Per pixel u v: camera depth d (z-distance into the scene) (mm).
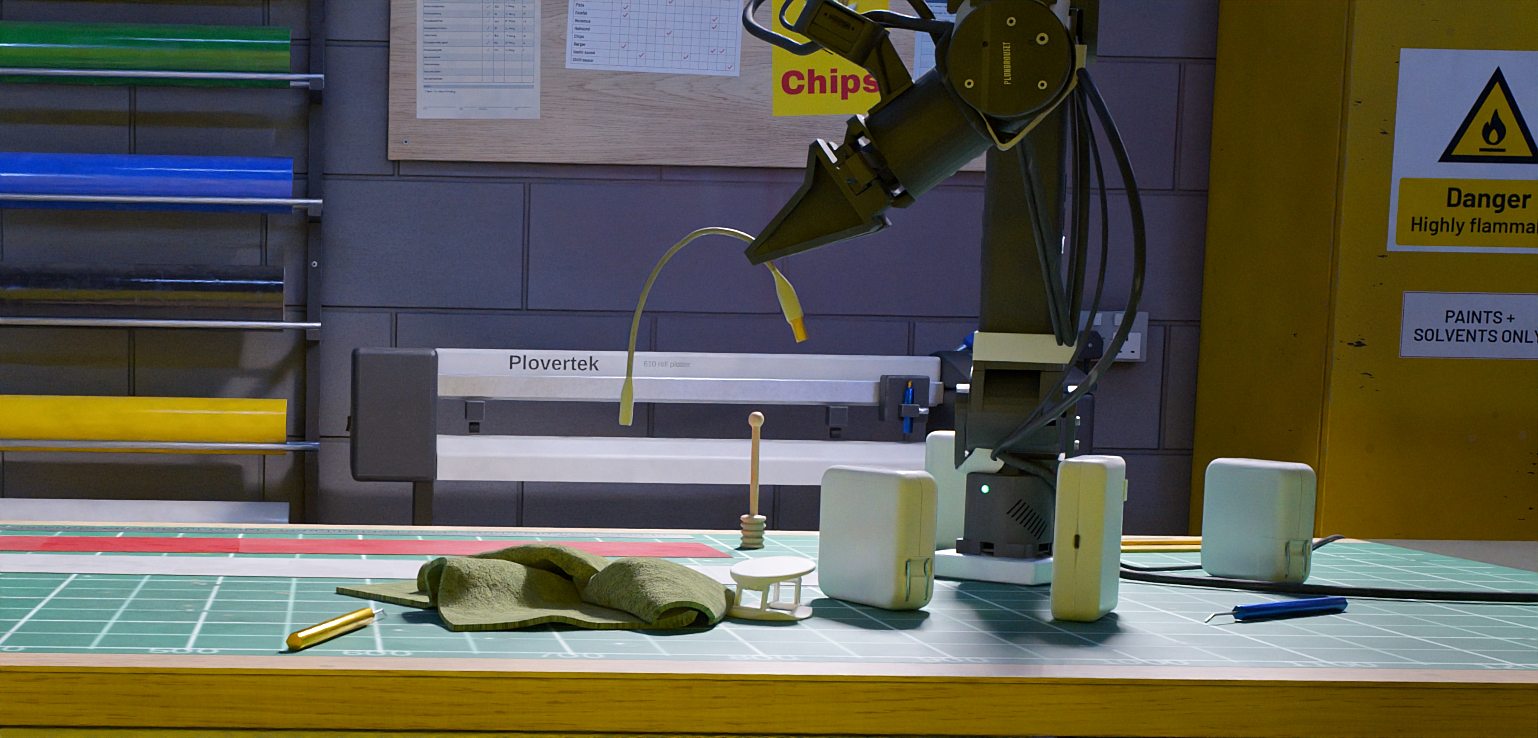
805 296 3436
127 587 1285
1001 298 1362
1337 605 1255
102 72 3188
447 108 3370
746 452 3050
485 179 3399
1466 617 1243
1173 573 1474
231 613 1168
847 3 3371
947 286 3441
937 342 3450
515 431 3446
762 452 3051
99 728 1004
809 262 3430
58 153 3236
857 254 3431
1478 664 1047
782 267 3429
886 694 982
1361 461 3024
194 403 3269
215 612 1171
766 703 981
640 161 3390
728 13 3367
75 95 3365
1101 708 986
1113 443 3478
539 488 3458
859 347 3448
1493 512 3038
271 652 1021
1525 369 3016
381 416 3007
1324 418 3027
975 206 3428
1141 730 987
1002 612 1230
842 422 3137
